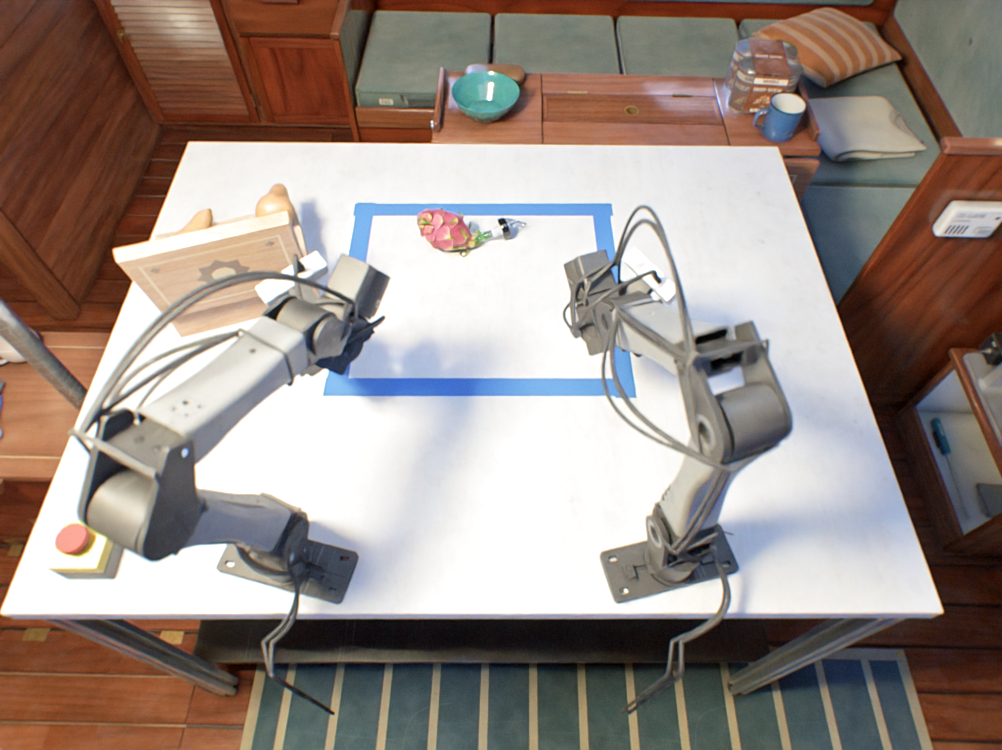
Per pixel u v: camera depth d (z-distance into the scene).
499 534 0.985
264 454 1.052
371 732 1.596
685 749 1.584
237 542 0.850
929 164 2.111
